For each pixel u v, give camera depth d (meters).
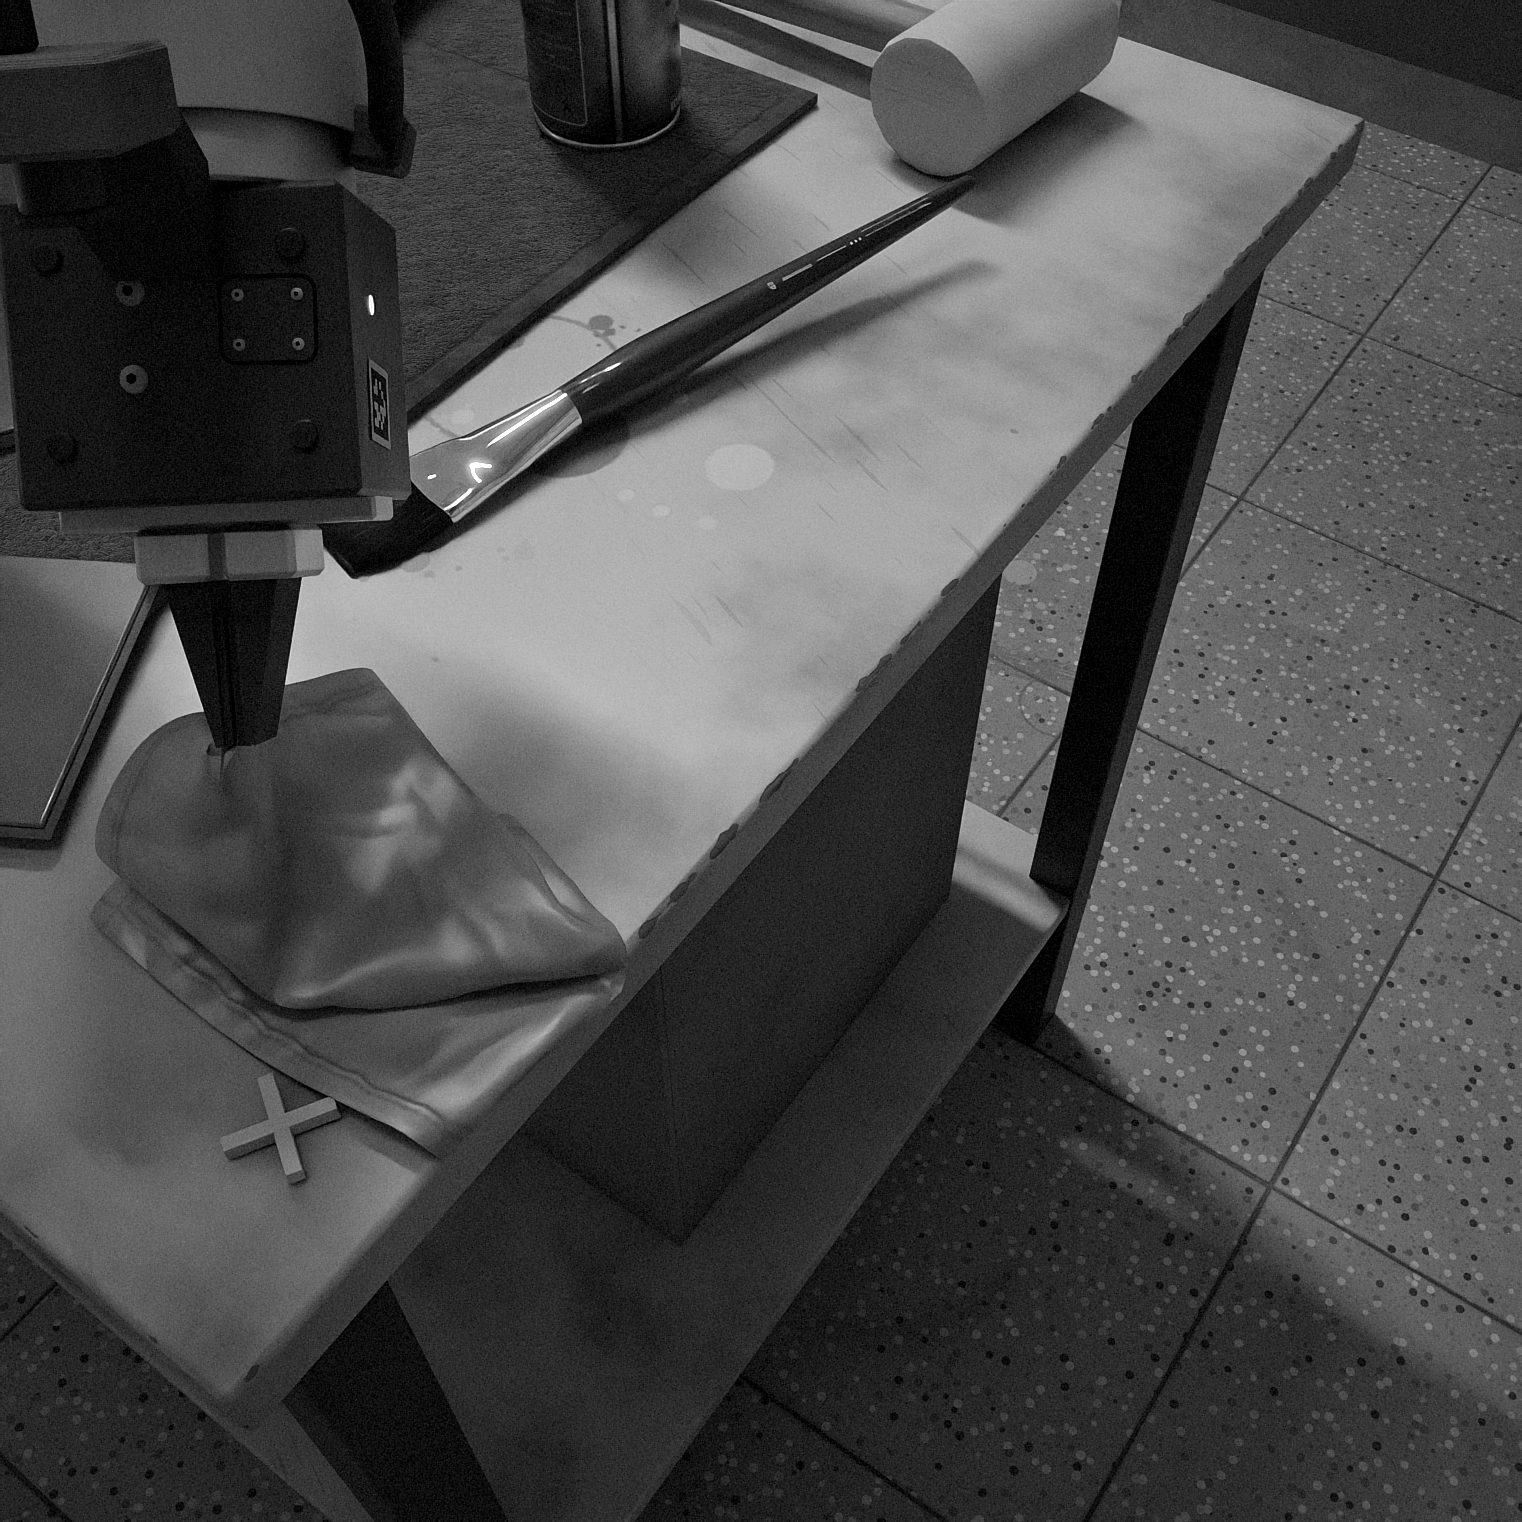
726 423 0.552
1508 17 1.876
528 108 0.670
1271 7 2.039
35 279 0.333
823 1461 1.053
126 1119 0.391
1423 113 2.032
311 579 0.505
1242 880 1.340
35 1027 0.406
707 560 0.510
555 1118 0.916
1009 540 0.530
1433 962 1.290
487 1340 0.904
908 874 0.975
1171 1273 1.132
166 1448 1.056
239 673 0.361
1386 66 2.021
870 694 0.485
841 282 0.602
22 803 0.435
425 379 0.559
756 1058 0.887
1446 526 1.606
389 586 0.503
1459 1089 1.220
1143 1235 1.149
